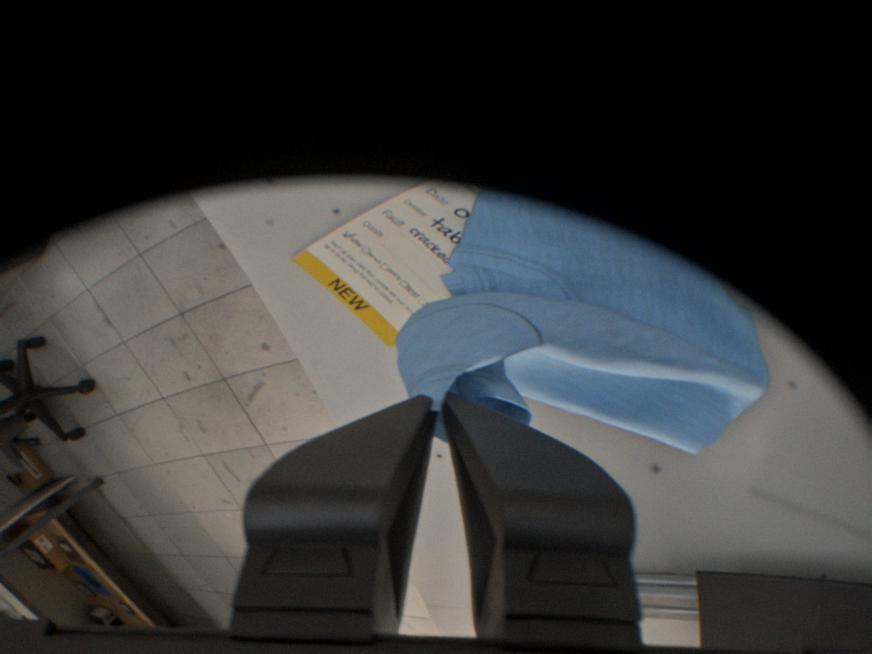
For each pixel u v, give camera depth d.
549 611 0.067
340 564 0.074
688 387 0.191
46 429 1.906
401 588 0.109
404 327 0.186
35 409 1.582
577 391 0.235
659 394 0.204
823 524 0.220
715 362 0.145
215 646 0.073
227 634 0.073
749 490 0.239
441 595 0.506
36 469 2.181
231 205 0.185
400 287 0.226
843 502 0.196
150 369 1.338
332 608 0.071
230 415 1.421
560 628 0.066
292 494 0.072
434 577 0.487
